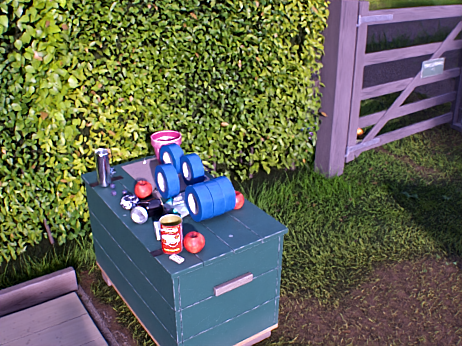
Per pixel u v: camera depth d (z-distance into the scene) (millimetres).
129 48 2521
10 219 2427
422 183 3393
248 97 3114
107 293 2375
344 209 3078
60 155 2541
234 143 3312
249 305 1922
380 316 2224
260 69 3067
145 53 2537
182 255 1715
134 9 2488
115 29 2485
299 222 2960
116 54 2597
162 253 1720
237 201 1964
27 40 2122
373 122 3582
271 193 3279
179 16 2578
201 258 1700
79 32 2528
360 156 3795
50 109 2335
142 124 2721
